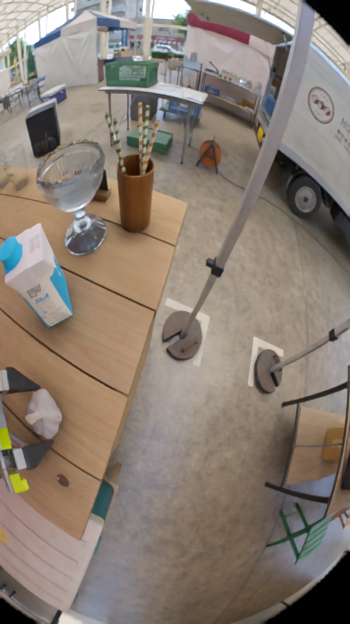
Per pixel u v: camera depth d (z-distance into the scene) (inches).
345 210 51.48
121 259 14.07
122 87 57.20
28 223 15.21
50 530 10.38
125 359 11.39
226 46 82.78
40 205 16.18
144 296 13.06
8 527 8.56
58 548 9.39
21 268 7.20
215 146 67.52
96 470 8.64
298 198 68.55
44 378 10.40
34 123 65.01
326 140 38.14
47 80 152.83
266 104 69.71
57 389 10.26
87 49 118.63
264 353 44.75
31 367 10.53
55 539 9.94
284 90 6.68
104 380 10.81
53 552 8.83
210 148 69.24
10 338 11.05
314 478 24.28
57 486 7.80
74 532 6.54
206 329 48.69
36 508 6.73
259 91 100.40
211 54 95.68
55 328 11.73
